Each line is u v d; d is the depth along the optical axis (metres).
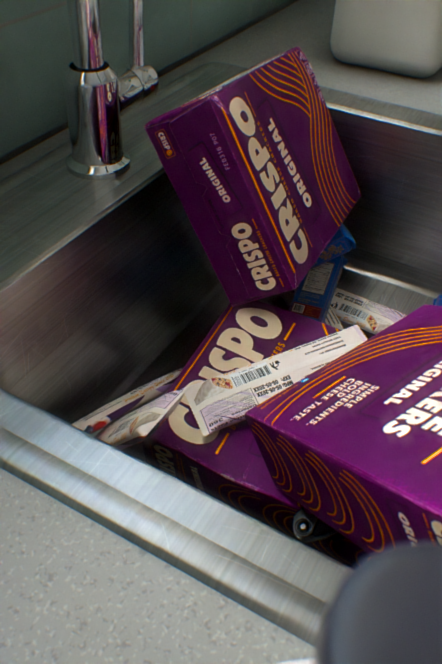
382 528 0.309
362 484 0.308
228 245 0.514
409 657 0.070
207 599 0.274
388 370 0.387
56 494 0.307
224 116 0.467
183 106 0.473
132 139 0.585
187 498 0.307
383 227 0.701
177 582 0.279
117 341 0.565
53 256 0.457
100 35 0.477
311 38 0.818
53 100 0.584
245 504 0.472
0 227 0.472
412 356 0.392
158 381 0.540
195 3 0.726
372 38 0.710
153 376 0.605
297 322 0.542
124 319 0.564
